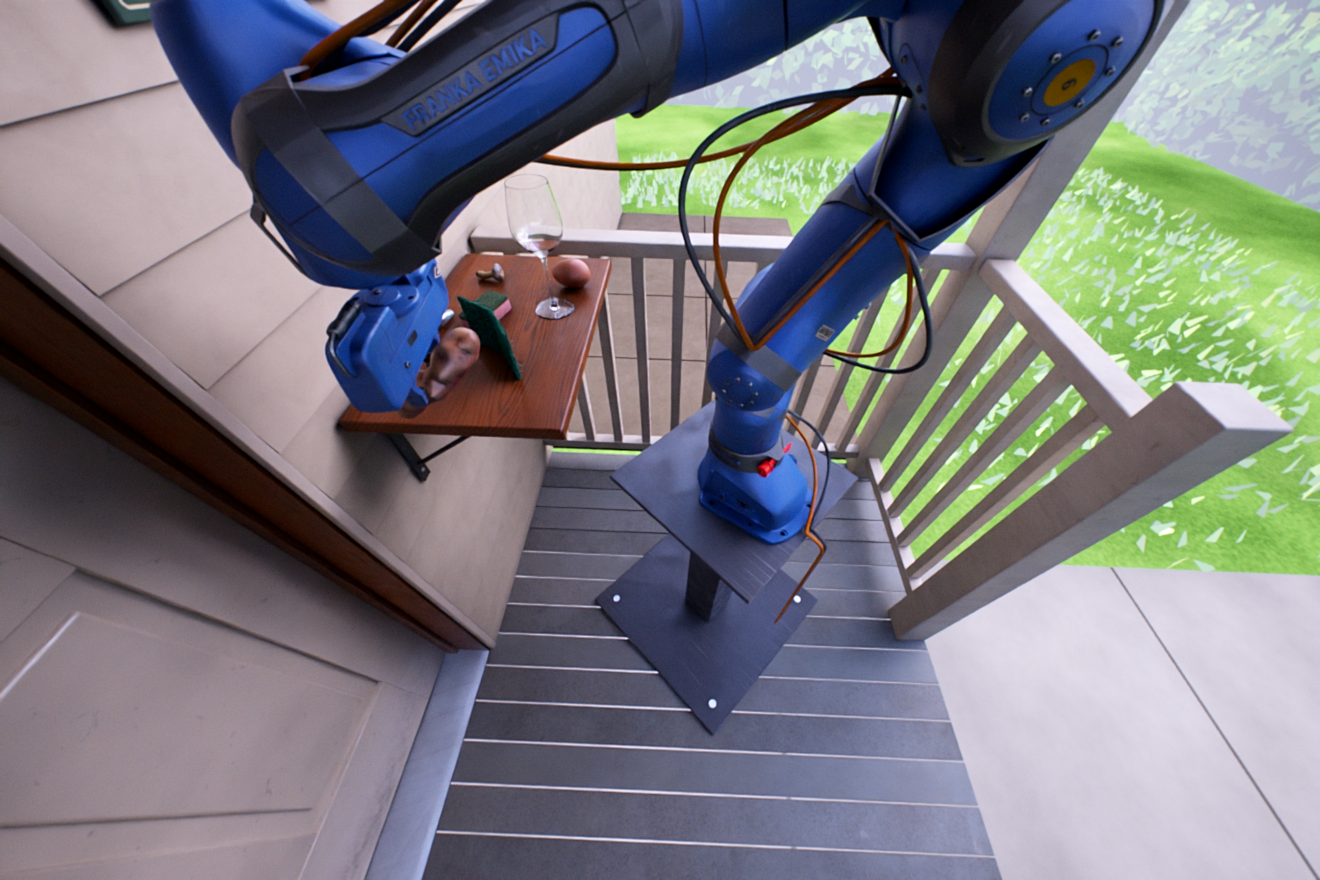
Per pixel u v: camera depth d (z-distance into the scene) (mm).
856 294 420
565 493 1587
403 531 804
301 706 750
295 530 659
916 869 956
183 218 431
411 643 1052
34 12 330
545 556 1423
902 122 334
